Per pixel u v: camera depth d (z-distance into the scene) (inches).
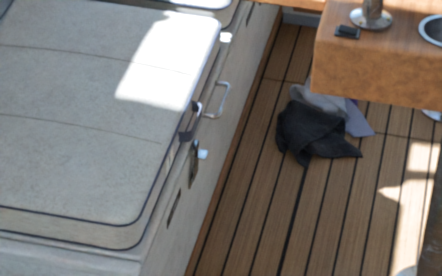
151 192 74.78
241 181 104.28
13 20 90.24
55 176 75.03
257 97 114.75
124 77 84.05
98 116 80.14
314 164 106.60
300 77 117.80
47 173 75.23
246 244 97.68
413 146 109.28
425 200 103.06
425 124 112.12
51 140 77.75
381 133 110.90
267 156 107.30
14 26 89.48
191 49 87.81
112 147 77.61
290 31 124.71
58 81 83.22
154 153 77.67
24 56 85.88
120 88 82.94
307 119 110.02
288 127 108.56
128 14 91.43
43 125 78.99
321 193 103.33
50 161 76.11
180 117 81.25
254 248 97.32
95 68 84.71
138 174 75.78
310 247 97.66
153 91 83.06
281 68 118.98
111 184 74.71
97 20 90.29
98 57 85.86
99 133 78.66
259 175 105.05
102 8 92.09
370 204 102.36
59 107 80.70
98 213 72.67
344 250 97.50
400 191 103.93
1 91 82.23
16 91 82.20
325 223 100.14
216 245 97.45
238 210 101.11
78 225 72.70
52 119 79.56
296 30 124.91
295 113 109.73
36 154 76.60
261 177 104.83
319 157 107.45
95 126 79.23
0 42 87.66
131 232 72.69
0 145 77.24
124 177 75.36
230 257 96.35
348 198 102.91
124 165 76.30
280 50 121.66
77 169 75.61
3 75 83.91
